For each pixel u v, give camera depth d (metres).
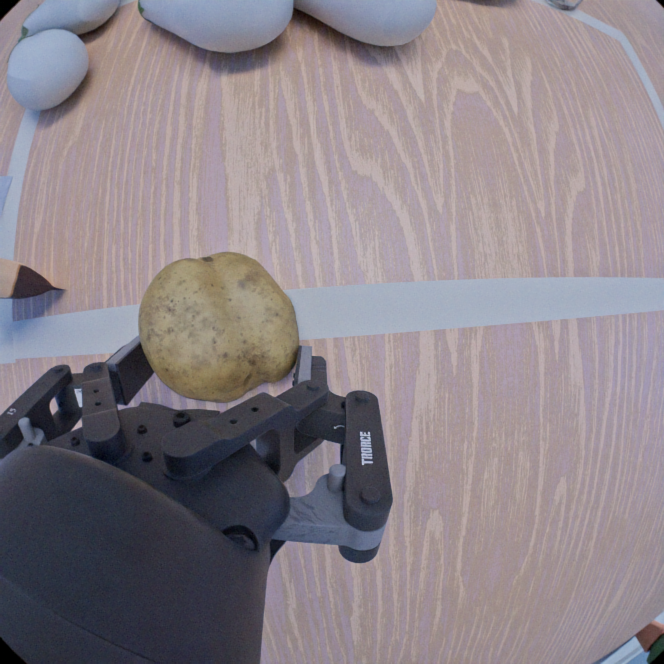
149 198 0.195
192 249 0.197
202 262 0.147
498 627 0.213
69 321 0.192
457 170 0.205
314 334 0.201
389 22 0.154
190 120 0.195
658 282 0.217
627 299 0.214
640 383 0.216
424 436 0.206
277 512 0.075
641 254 0.216
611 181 0.213
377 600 0.206
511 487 0.210
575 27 0.213
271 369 0.160
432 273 0.205
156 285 0.137
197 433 0.084
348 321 0.202
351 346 0.203
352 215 0.202
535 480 0.211
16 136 0.184
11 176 0.184
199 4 0.131
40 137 0.187
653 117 0.219
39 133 0.186
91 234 0.192
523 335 0.209
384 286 0.203
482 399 0.207
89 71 0.188
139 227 0.195
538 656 0.219
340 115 0.201
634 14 0.223
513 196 0.208
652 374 0.218
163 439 0.079
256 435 0.096
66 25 0.147
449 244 0.205
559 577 0.215
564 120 0.210
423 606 0.208
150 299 0.135
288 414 0.108
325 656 0.204
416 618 0.208
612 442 0.215
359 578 0.205
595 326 0.212
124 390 0.135
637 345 0.216
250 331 0.152
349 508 0.076
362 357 0.203
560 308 0.210
